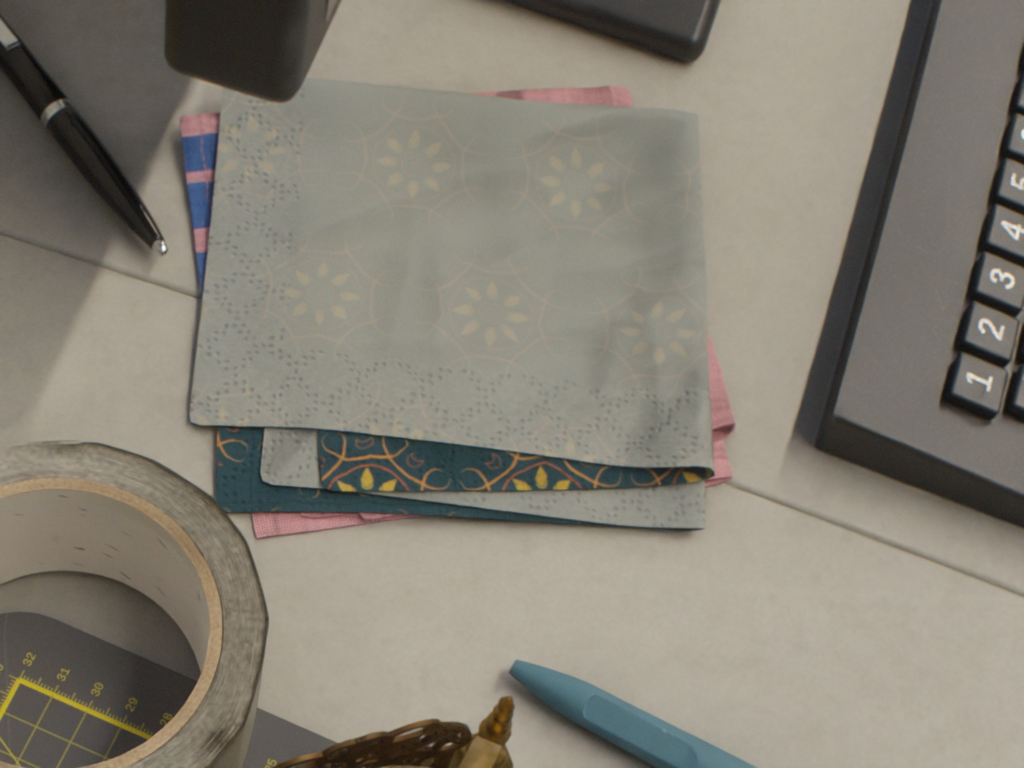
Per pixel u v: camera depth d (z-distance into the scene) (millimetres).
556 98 633
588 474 593
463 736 446
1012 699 581
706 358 596
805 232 631
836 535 596
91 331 610
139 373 606
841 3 664
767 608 588
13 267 617
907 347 597
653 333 604
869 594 590
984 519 600
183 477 538
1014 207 614
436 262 612
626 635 583
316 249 612
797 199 636
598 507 592
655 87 648
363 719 572
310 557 588
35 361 606
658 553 592
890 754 574
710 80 650
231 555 531
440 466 591
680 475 592
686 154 617
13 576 578
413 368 600
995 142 625
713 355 608
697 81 650
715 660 582
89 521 552
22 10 650
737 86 650
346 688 575
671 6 645
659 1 645
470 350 602
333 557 588
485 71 647
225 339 606
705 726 575
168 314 613
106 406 602
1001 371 592
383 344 602
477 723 573
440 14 654
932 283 605
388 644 580
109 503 539
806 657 583
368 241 613
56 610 580
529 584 588
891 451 590
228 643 523
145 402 603
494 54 650
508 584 587
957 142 623
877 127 647
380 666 578
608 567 590
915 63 657
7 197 625
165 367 607
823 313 622
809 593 590
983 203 617
